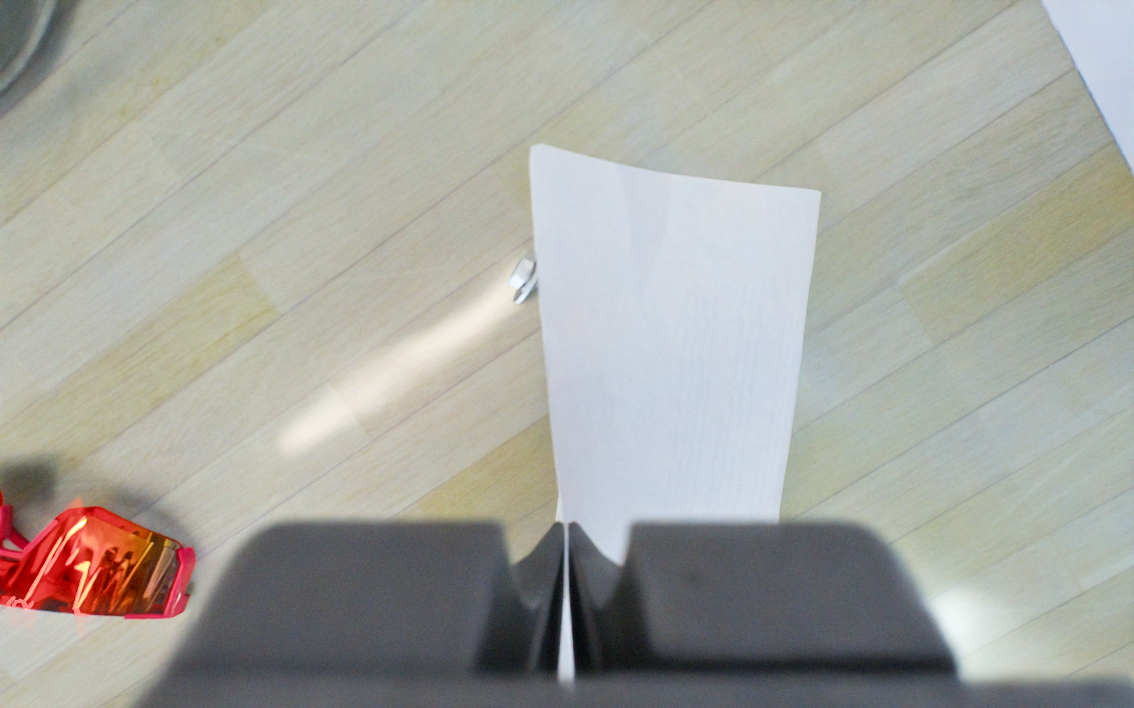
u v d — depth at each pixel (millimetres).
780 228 212
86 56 263
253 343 281
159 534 283
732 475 231
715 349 207
